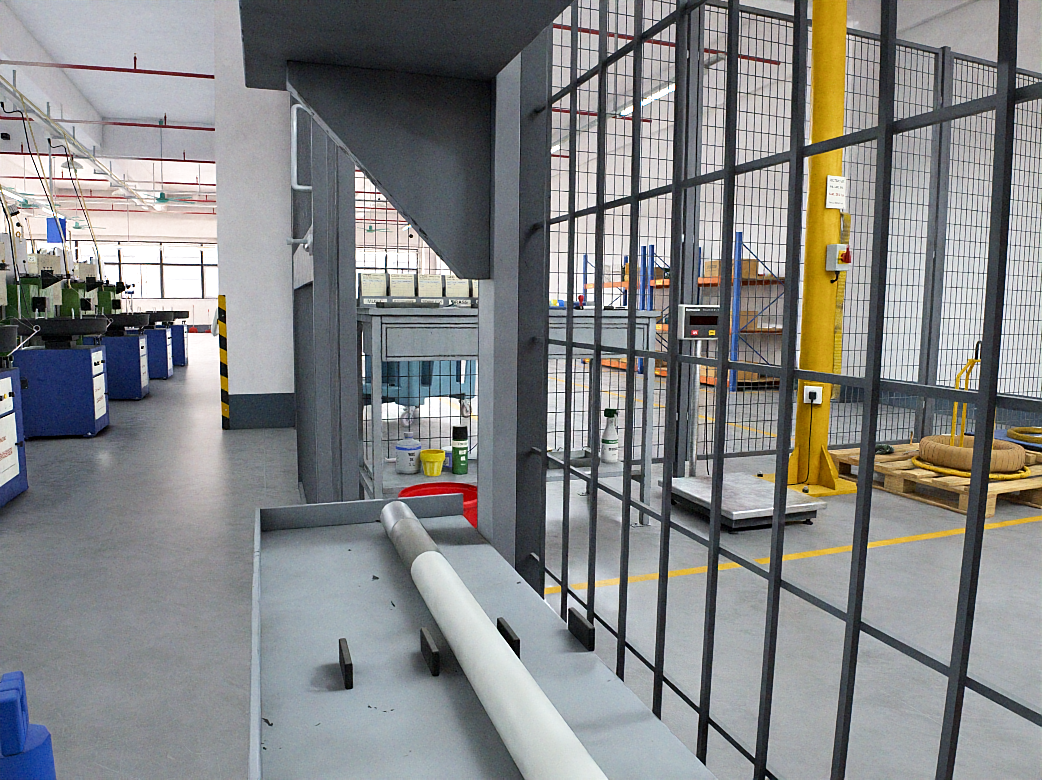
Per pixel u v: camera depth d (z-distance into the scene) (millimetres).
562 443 4925
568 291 554
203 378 8937
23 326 4669
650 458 3041
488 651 340
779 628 2075
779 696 1700
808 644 1971
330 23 425
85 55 9956
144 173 18310
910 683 1749
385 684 355
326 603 452
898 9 6652
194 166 18418
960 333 6281
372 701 339
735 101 356
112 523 2979
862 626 288
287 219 5266
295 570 508
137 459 4229
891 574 2499
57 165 17973
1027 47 5544
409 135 524
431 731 315
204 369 10177
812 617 2148
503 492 570
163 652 1875
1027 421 5705
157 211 21356
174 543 2750
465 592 412
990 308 228
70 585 2302
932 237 4343
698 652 1929
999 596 2286
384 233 25113
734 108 356
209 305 23563
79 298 8893
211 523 3016
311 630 413
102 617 2073
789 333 321
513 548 578
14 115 12864
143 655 1854
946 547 2783
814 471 3712
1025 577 2450
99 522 2988
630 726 321
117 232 22284
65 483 3625
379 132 516
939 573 2502
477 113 538
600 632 2051
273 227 5239
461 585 424
